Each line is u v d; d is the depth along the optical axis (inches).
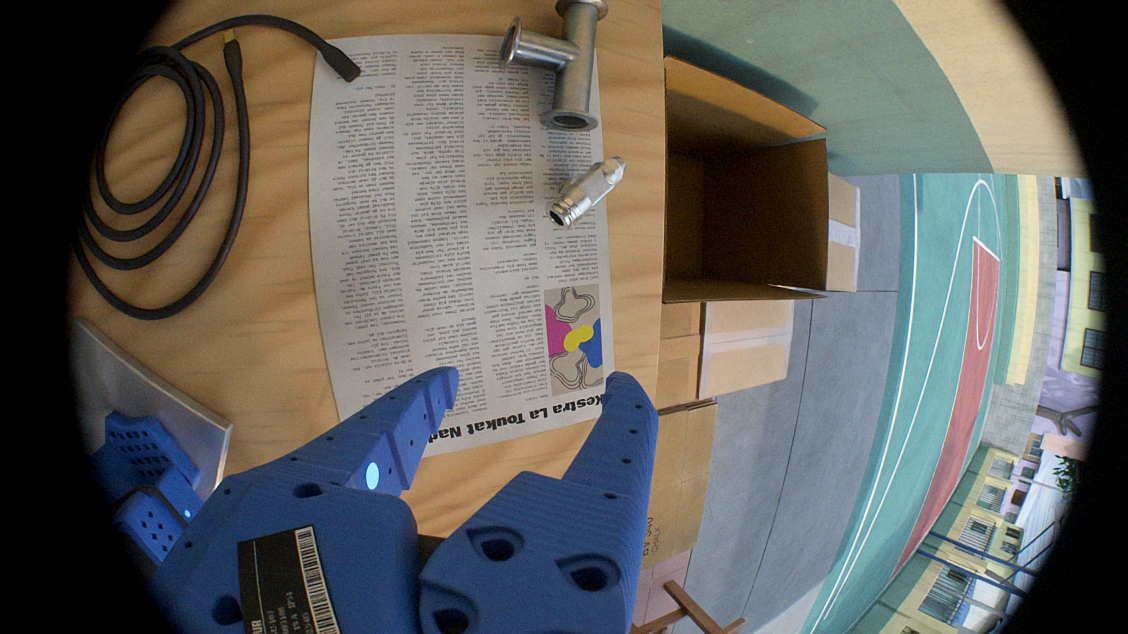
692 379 36.49
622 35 11.44
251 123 7.11
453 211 10.06
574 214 9.82
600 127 11.57
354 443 2.71
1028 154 16.71
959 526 227.69
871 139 26.87
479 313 10.77
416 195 9.55
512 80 10.15
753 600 77.31
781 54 17.12
